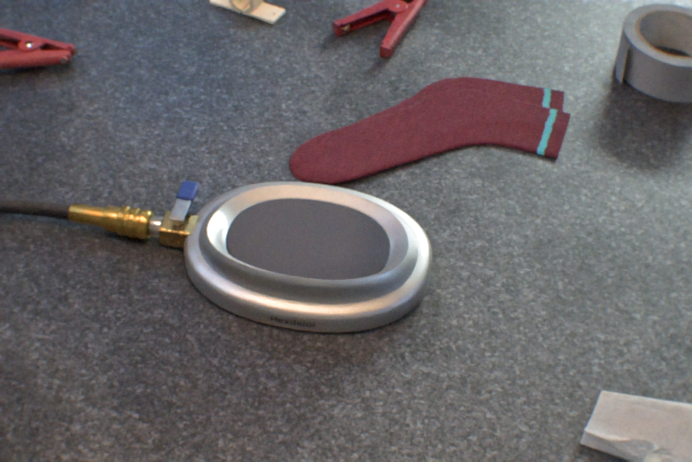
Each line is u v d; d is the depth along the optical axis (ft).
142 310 2.943
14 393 2.738
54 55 3.605
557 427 2.719
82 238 3.120
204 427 2.691
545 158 3.414
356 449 2.661
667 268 3.105
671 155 3.446
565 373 2.837
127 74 3.646
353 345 2.884
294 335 2.901
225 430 2.687
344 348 2.876
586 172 3.376
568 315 2.974
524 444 2.682
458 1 3.999
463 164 3.382
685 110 3.608
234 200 3.117
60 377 2.779
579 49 3.821
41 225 3.150
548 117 3.523
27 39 3.655
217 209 3.091
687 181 3.364
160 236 3.069
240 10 3.892
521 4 4.002
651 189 3.333
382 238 3.043
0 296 2.959
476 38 3.841
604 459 2.655
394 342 2.895
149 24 3.847
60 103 3.534
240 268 2.874
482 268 3.085
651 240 3.181
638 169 3.394
